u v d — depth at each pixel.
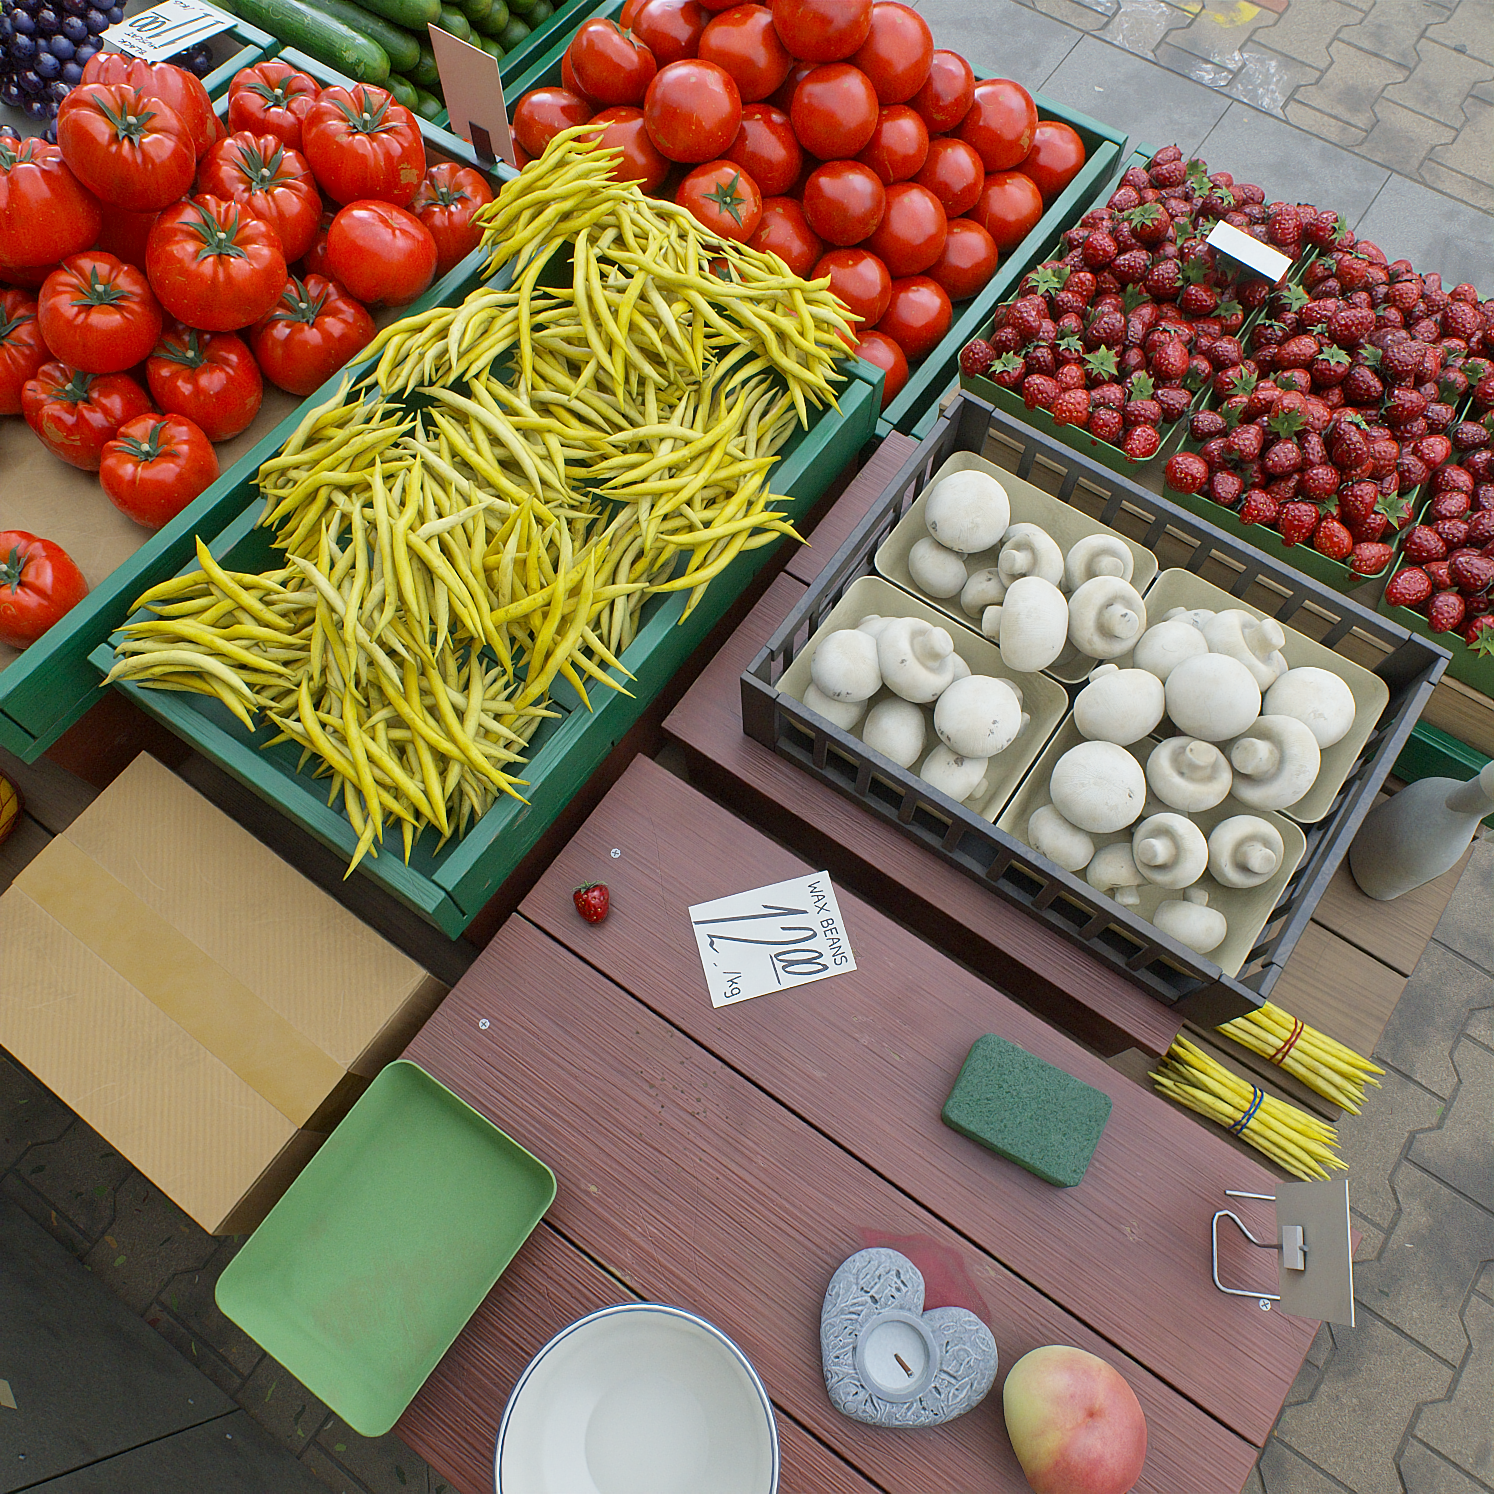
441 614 0.761
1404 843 0.908
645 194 1.079
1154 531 0.894
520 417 0.847
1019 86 1.149
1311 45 2.366
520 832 0.830
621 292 0.895
